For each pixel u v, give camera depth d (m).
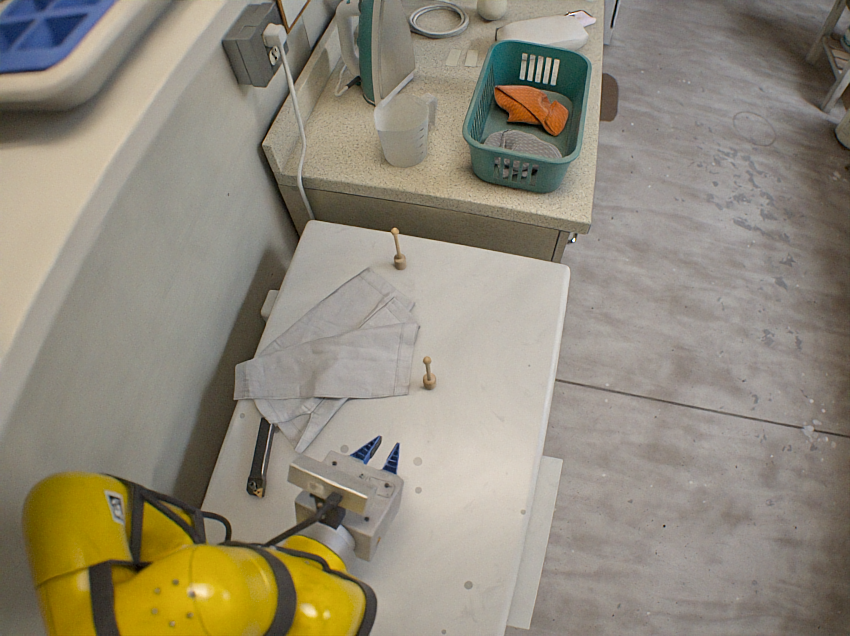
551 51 0.961
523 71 1.082
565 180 0.947
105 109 0.249
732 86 2.265
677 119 2.179
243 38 0.737
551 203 0.927
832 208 1.933
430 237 1.078
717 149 2.094
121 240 0.650
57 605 0.296
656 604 1.394
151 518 0.452
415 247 0.966
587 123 1.006
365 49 0.951
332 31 1.070
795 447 1.544
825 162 2.041
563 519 1.531
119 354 0.689
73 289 0.580
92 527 0.336
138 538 0.399
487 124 1.011
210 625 0.299
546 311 0.894
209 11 0.279
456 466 0.797
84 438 0.639
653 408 1.651
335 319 0.913
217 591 0.309
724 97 2.233
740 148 2.092
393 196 0.985
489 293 0.916
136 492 0.404
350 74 1.113
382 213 1.044
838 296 1.759
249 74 0.804
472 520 0.761
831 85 2.265
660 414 1.641
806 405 1.599
